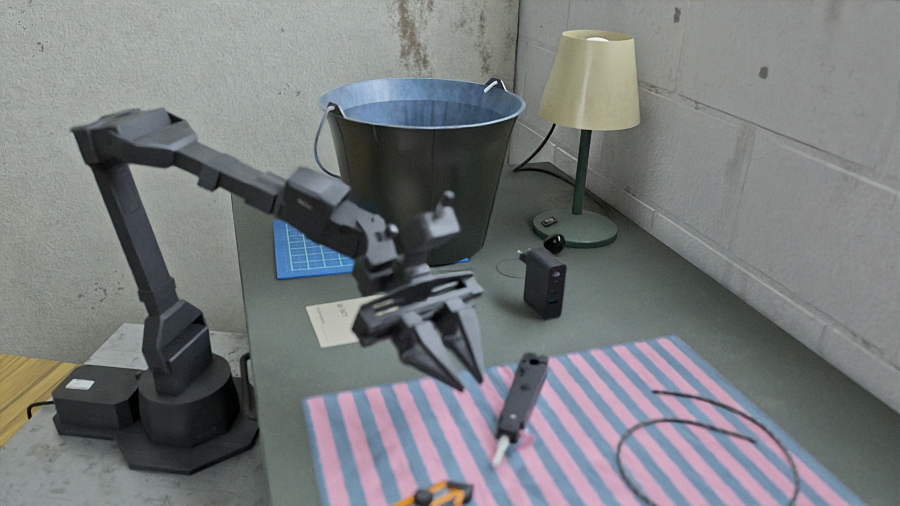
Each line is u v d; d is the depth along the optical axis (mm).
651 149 1219
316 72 1578
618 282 1053
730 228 1047
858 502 655
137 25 1422
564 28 1470
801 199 907
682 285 1050
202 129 1553
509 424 716
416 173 982
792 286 939
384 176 995
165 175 1571
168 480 884
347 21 1551
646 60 1203
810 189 891
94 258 1600
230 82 1529
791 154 915
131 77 1461
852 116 818
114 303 1661
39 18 1361
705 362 864
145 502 849
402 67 1635
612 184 1356
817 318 905
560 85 1073
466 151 979
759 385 824
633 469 691
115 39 1420
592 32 1130
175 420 906
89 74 1433
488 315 956
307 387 799
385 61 1617
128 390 963
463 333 702
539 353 875
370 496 649
